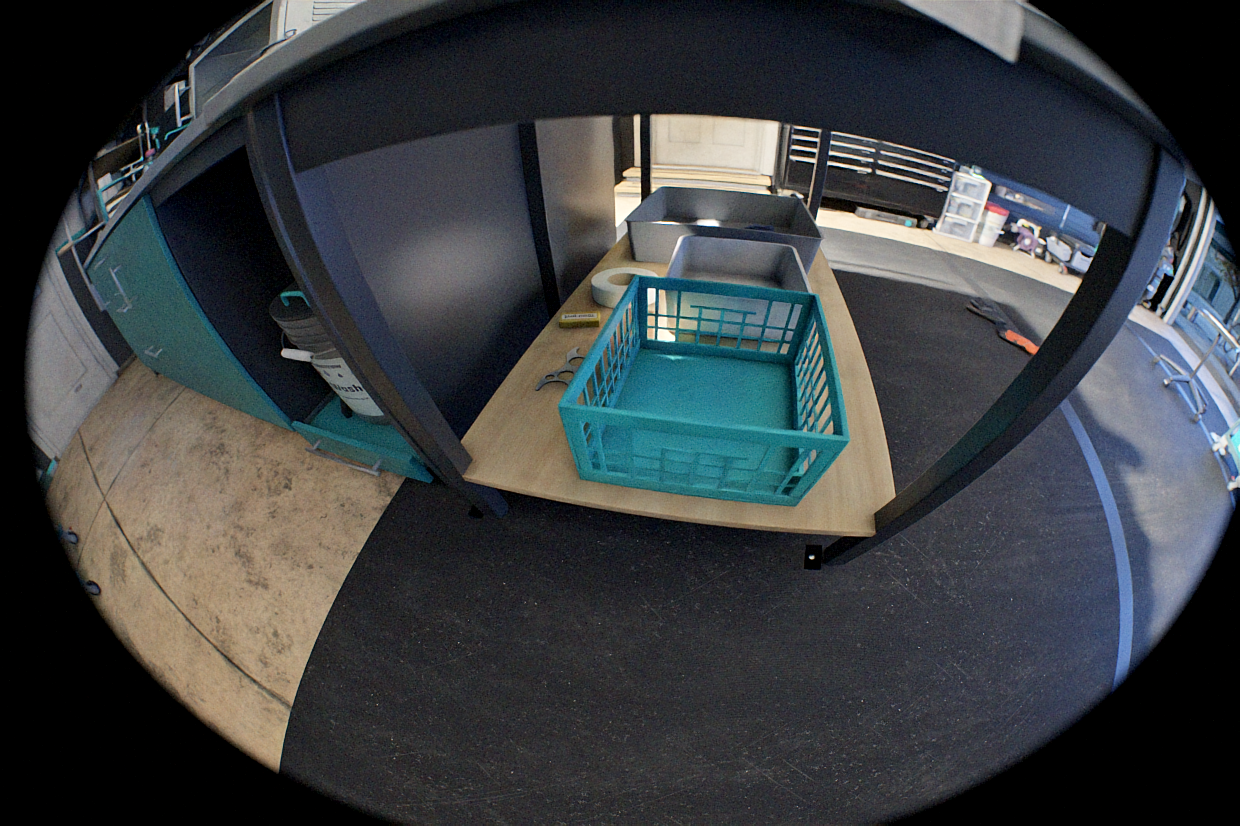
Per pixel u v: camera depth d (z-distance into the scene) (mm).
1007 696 287
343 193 372
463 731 358
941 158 1821
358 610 533
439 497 766
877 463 582
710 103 150
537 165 765
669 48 126
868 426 646
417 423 466
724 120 2488
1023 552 571
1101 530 539
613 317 572
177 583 427
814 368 587
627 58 134
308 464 812
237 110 130
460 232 645
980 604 502
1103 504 600
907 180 2048
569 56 135
